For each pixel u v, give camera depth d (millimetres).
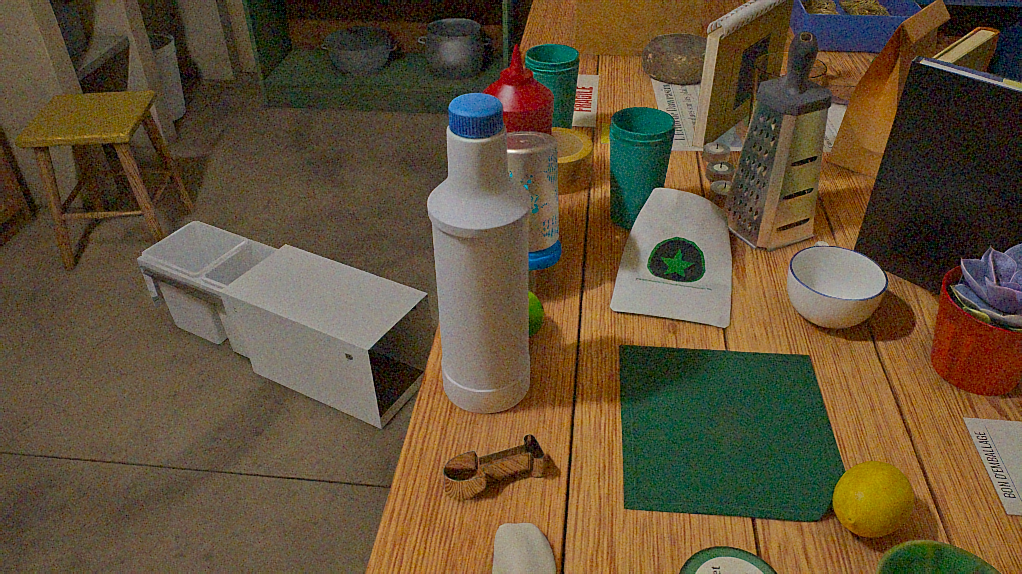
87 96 2306
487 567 596
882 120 1024
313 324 1745
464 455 655
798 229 932
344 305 1797
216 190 2711
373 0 3276
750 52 1127
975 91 741
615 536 616
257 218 2564
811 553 603
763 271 894
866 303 761
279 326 1801
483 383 700
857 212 992
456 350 686
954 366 732
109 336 2100
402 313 1768
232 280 1996
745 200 926
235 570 1536
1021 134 726
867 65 1373
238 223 2541
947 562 555
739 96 1159
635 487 652
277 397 1911
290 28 3392
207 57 3426
